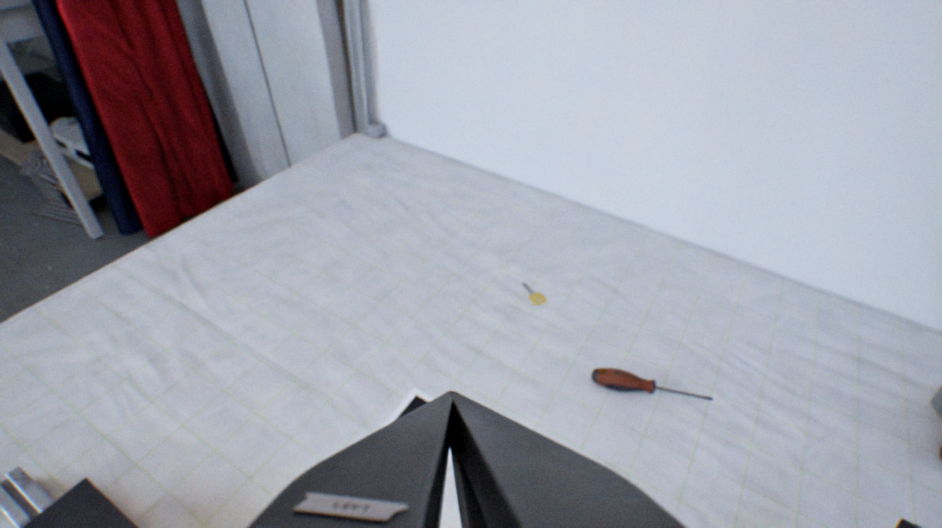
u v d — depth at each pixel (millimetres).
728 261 834
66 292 700
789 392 634
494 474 74
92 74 1589
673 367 656
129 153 1782
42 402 566
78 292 701
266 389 597
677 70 733
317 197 914
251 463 527
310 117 1617
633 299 751
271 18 1450
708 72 713
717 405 613
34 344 628
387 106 1068
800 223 757
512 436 91
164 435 545
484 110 946
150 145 1830
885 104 625
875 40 597
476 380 624
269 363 626
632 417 594
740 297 767
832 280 777
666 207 859
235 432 552
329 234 832
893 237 700
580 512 62
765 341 699
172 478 509
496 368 640
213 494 500
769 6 634
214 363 622
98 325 657
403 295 732
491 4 827
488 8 833
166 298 702
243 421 563
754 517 510
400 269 775
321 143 1678
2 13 1520
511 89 893
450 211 902
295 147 1762
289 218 861
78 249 1984
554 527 59
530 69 853
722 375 649
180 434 547
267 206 884
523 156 956
